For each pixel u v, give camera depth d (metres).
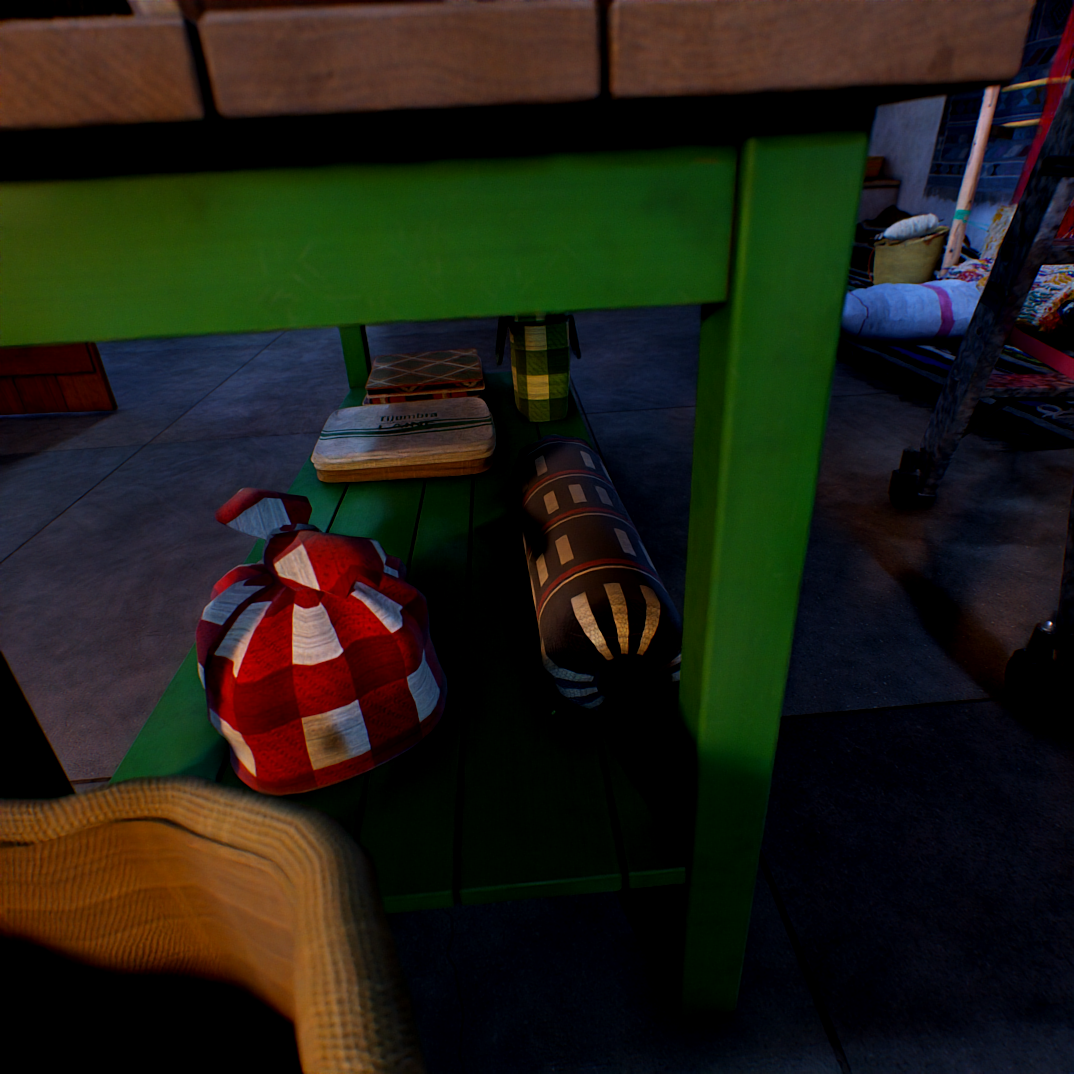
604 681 0.601
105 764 0.893
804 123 0.281
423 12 0.227
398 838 0.542
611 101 0.252
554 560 0.696
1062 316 2.296
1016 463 1.589
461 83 0.236
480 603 0.828
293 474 1.735
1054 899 0.675
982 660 0.992
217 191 0.283
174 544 1.429
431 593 0.853
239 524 0.601
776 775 0.825
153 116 0.235
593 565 0.653
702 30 0.234
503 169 0.288
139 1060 0.388
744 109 0.287
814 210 0.297
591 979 0.630
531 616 0.799
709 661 0.411
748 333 0.320
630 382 2.313
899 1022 0.587
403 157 0.283
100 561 1.379
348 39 0.228
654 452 1.753
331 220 0.292
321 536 0.540
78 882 0.313
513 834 0.540
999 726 0.877
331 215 0.291
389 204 0.290
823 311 0.317
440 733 0.640
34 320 0.301
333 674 0.539
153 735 0.656
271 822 0.289
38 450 1.992
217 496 1.636
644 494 1.537
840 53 0.240
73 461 1.897
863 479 1.551
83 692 1.022
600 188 0.294
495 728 0.643
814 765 0.836
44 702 1.007
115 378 2.700
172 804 0.305
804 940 0.651
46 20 0.223
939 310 2.465
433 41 0.230
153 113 0.234
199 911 0.340
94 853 0.308
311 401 2.296
